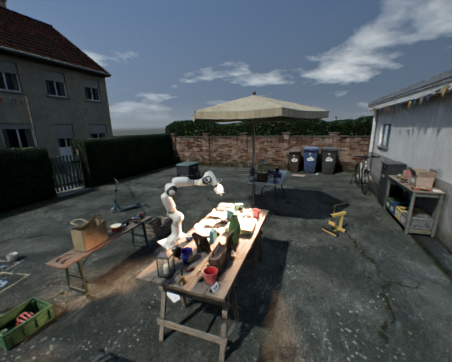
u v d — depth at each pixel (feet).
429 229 12.496
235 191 22.229
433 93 12.407
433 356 6.035
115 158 27.402
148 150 32.993
